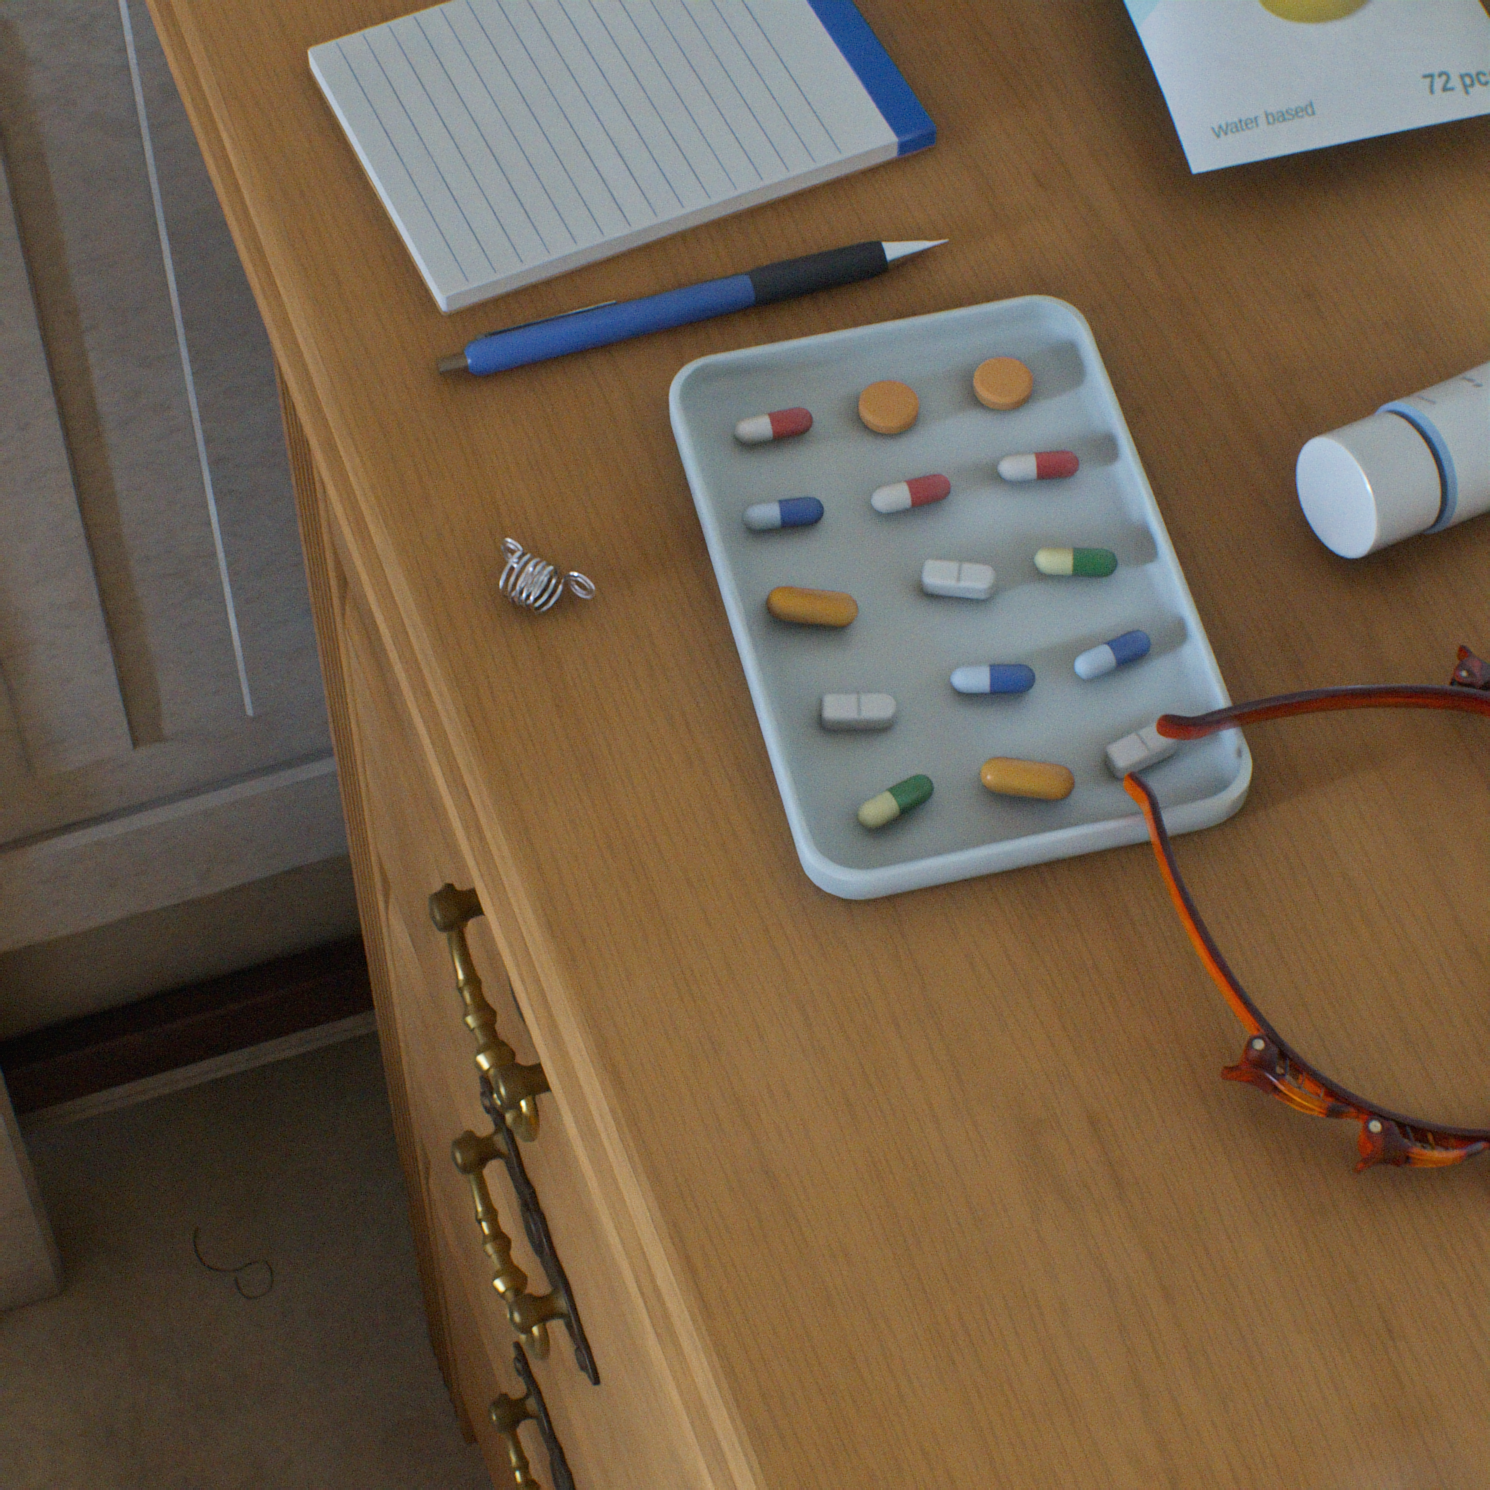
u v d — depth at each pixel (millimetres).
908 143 1133
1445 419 1039
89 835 1661
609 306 1097
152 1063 1882
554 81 1145
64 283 1404
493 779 1020
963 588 1041
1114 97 1150
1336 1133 960
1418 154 1137
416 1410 1904
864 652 1037
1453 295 1107
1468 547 1058
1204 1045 974
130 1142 1987
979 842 1004
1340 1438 915
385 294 1111
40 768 1618
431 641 1045
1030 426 1078
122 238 1396
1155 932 993
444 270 1105
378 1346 1923
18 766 1617
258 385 1478
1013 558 1054
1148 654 1036
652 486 1072
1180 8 1129
